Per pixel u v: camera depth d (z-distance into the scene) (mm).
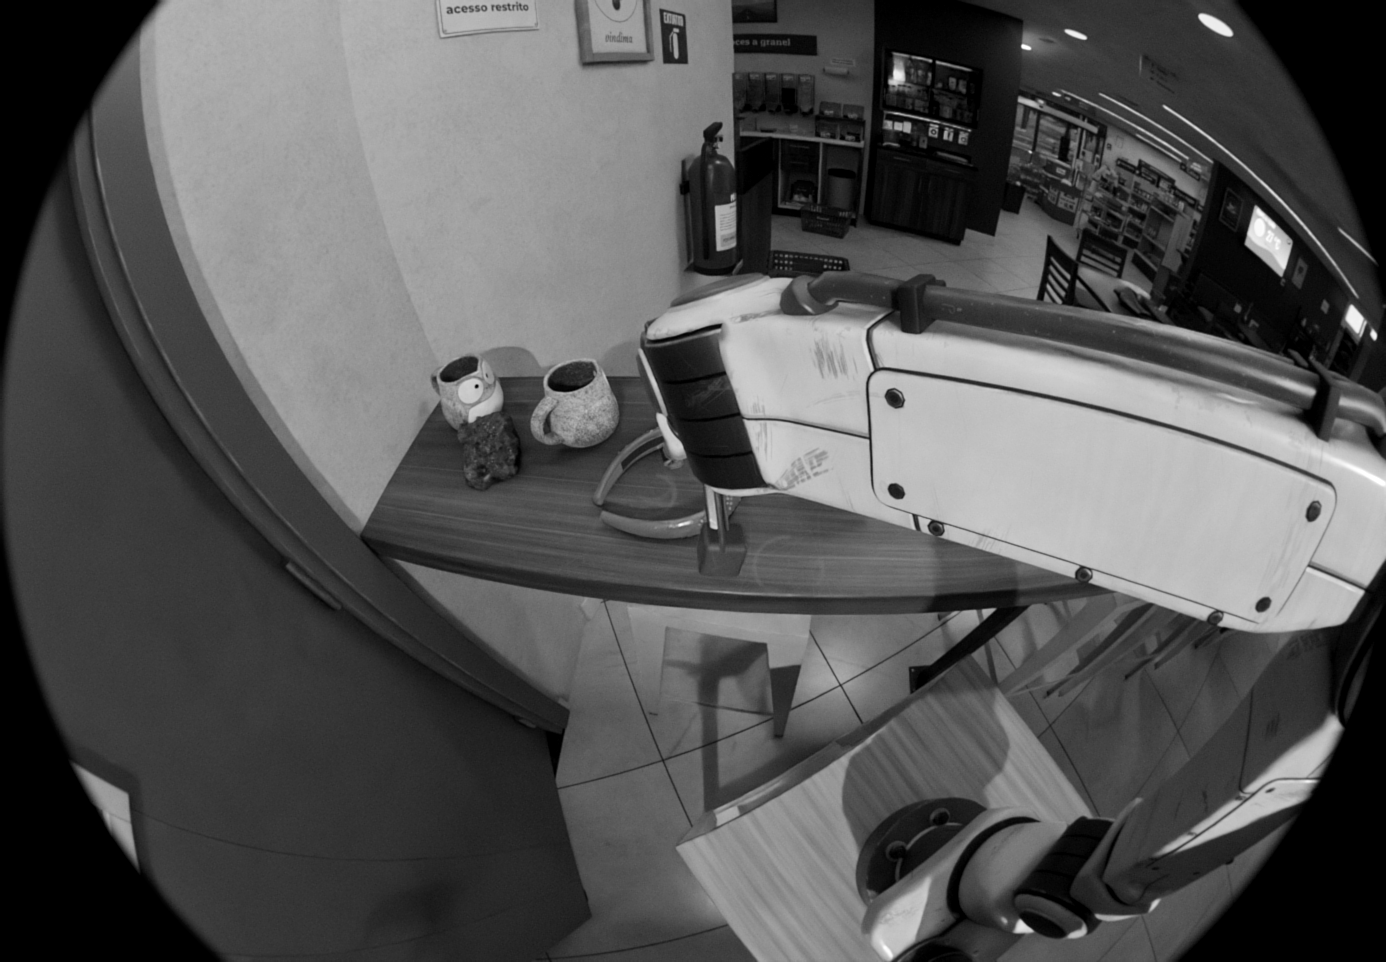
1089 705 1015
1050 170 5261
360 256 452
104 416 118
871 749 428
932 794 372
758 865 340
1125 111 3512
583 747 1162
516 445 557
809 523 493
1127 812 91
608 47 752
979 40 2344
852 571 448
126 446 149
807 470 109
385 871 284
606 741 1179
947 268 3368
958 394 70
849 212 4006
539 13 534
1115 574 56
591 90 785
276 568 370
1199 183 4845
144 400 177
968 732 418
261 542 353
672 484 541
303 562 388
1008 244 4032
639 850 926
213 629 229
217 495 288
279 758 242
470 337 733
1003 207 5185
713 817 796
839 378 89
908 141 3499
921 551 456
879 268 3291
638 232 1204
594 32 685
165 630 159
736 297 111
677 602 471
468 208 626
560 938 537
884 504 96
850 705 1219
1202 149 2361
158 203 119
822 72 3288
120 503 134
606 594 479
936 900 179
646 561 470
